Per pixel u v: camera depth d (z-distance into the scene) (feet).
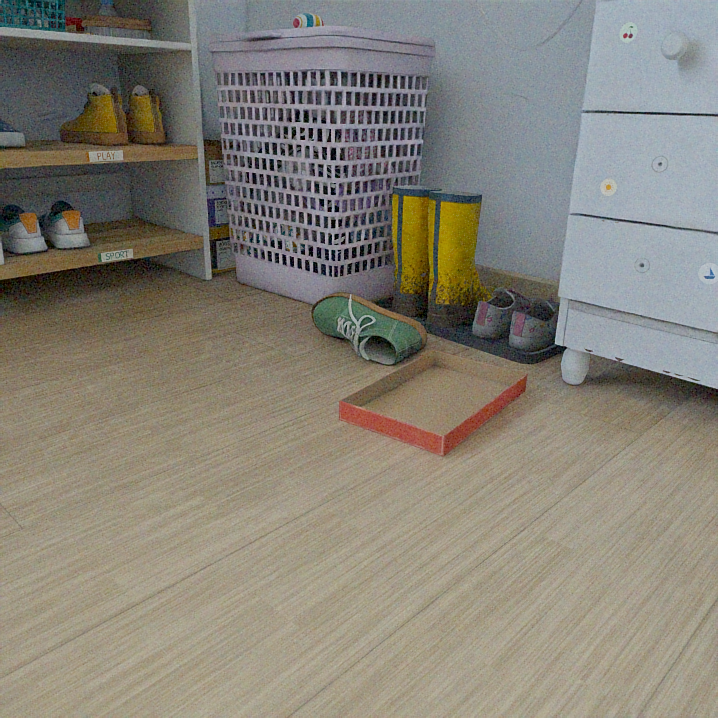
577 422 3.272
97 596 2.064
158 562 2.220
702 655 1.895
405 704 1.719
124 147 4.904
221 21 6.462
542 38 4.604
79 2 5.425
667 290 3.112
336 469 2.805
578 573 2.216
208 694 1.734
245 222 5.611
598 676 1.817
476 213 4.298
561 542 2.371
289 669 1.816
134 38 4.682
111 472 2.743
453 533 2.406
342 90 4.312
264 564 2.223
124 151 4.840
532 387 3.665
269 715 1.679
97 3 5.526
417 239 4.518
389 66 4.545
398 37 4.503
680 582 2.185
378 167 5.052
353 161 4.565
